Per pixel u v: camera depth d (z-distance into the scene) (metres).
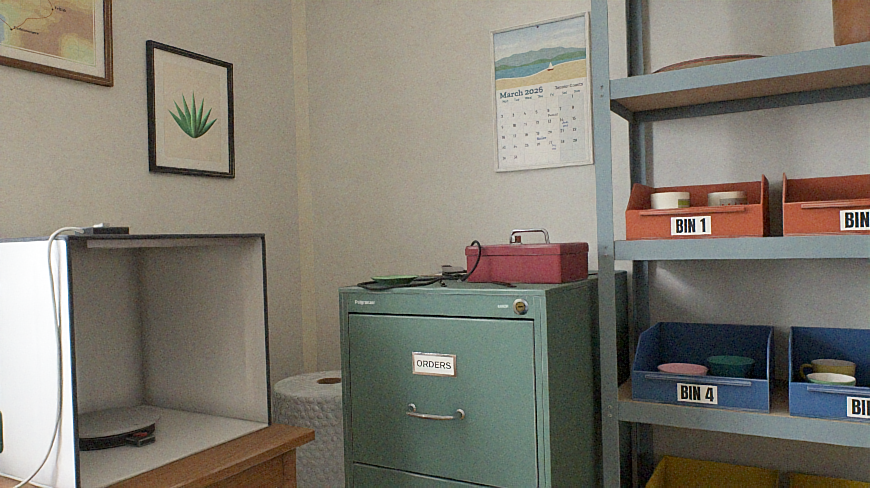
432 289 1.262
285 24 2.135
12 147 1.386
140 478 1.104
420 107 2.006
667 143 1.646
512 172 1.859
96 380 1.499
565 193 1.783
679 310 1.643
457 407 1.242
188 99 1.774
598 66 1.358
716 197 1.426
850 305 1.460
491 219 1.896
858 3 1.213
